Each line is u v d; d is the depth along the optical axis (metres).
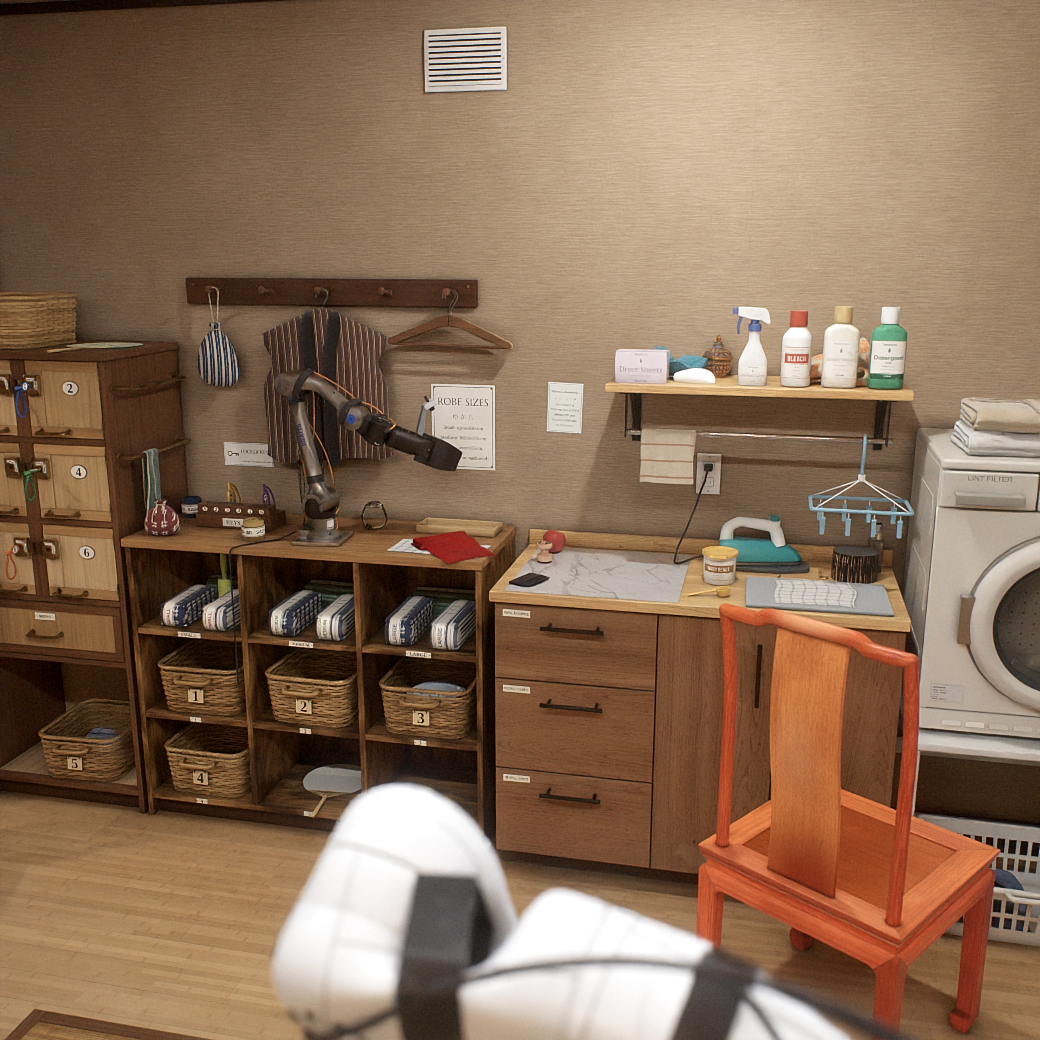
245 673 3.206
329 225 3.248
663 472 2.942
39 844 3.233
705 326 3.073
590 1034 0.407
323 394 3.037
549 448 3.260
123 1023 2.485
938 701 2.680
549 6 2.964
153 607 3.331
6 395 3.162
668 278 3.065
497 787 3.018
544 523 3.319
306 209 3.252
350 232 3.238
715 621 2.765
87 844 3.233
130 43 3.251
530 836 3.032
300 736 3.591
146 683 3.317
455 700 3.088
